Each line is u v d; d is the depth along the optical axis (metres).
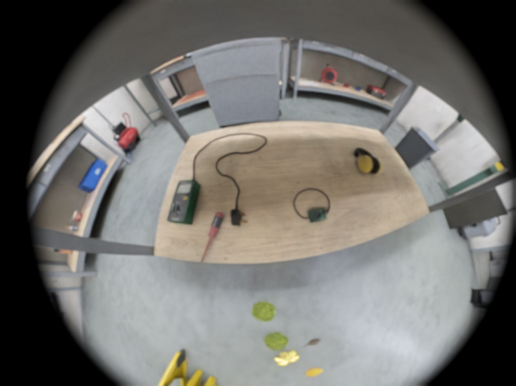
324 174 0.464
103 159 0.697
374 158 0.420
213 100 0.703
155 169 0.859
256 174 0.470
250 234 0.365
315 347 0.294
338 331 0.326
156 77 0.679
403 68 0.140
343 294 0.425
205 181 0.464
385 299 0.362
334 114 1.197
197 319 0.365
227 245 0.348
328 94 1.624
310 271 0.499
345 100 1.537
